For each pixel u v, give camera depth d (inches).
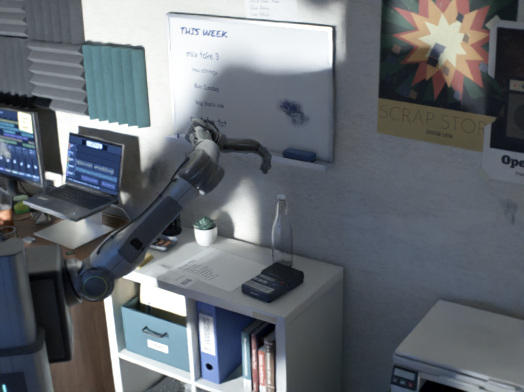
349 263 112.77
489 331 96.19
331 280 110.03
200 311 110.19
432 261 105.51
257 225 119.43
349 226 110.77
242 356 117.55
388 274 109.88
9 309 81.95
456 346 93.55
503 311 102.18
